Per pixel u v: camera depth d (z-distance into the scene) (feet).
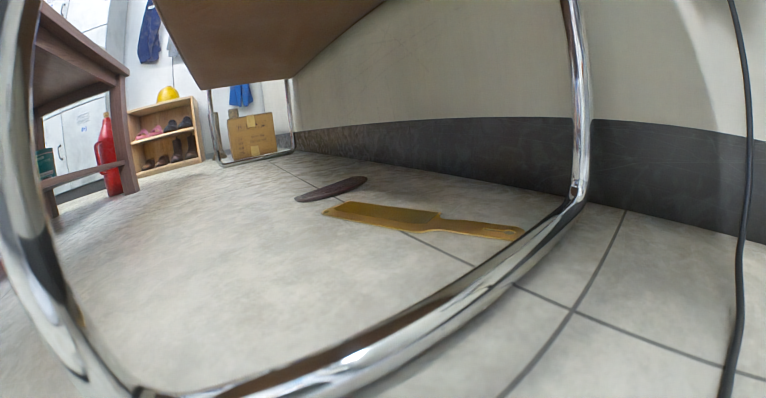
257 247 0.794
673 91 0.474
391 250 0.717
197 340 0.376
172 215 1.243
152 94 5.066
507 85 1.050
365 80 2.041
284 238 0.853
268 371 0.260
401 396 0.289
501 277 0.436
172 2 0.819
